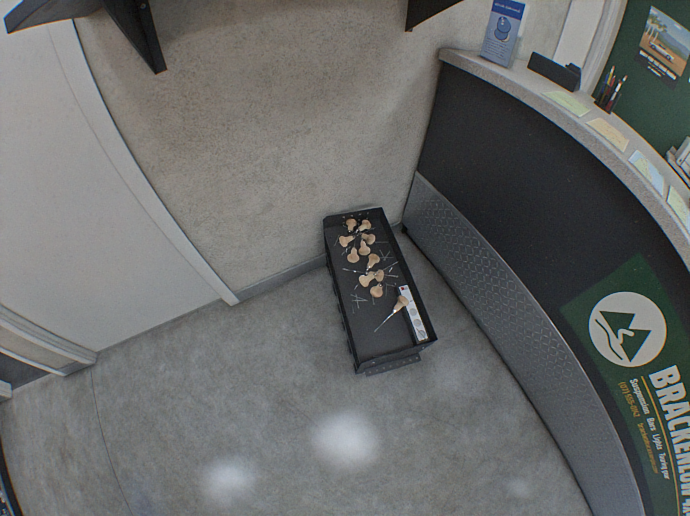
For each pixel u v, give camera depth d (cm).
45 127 25.8
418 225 115.3
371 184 95.3
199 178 58.0
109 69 26.6
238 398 87.4
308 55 46.9
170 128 44.1
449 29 53.0
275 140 61.5
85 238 51.4
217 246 79.8
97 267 60.5
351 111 65.2
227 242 80.9
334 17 41.3
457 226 91.1
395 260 88.8
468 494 63.1
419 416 85.0
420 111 76.3
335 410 86.9
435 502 62.7
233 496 62.4
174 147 48.0
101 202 48.5
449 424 82.3
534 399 76.0
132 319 88.2
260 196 73.7
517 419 80.0
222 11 30.7
